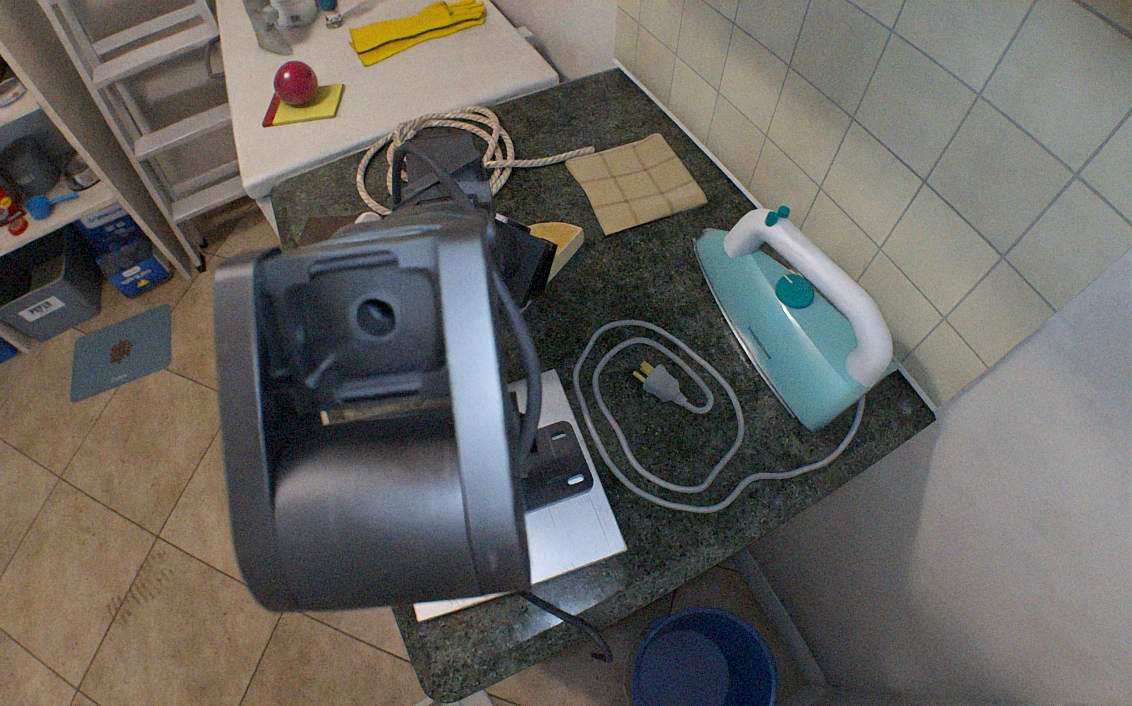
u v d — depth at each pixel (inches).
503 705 46.15
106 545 53.14
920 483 25.12
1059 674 19.67
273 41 41.59
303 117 37.00
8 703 43.66
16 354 66.34
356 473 6.18
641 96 33.84
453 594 6.32
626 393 23.26
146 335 67.54
